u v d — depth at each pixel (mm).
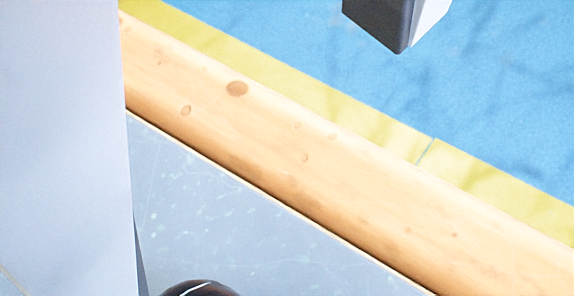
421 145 1302
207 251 256
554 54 1284
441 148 1291
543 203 1216
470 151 1275
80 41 88
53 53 86
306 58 1416
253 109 267
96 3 87
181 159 270
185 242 260
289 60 1425
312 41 1423
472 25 1341
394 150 1314
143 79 284
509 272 227
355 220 245
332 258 243
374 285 237
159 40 288
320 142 256
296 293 243
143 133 277
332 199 249
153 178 271
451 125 1298
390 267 242
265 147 262
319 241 246
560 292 221
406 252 238
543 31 1301
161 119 279
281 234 251
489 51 1318
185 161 269
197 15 1514
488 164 1260
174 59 283
